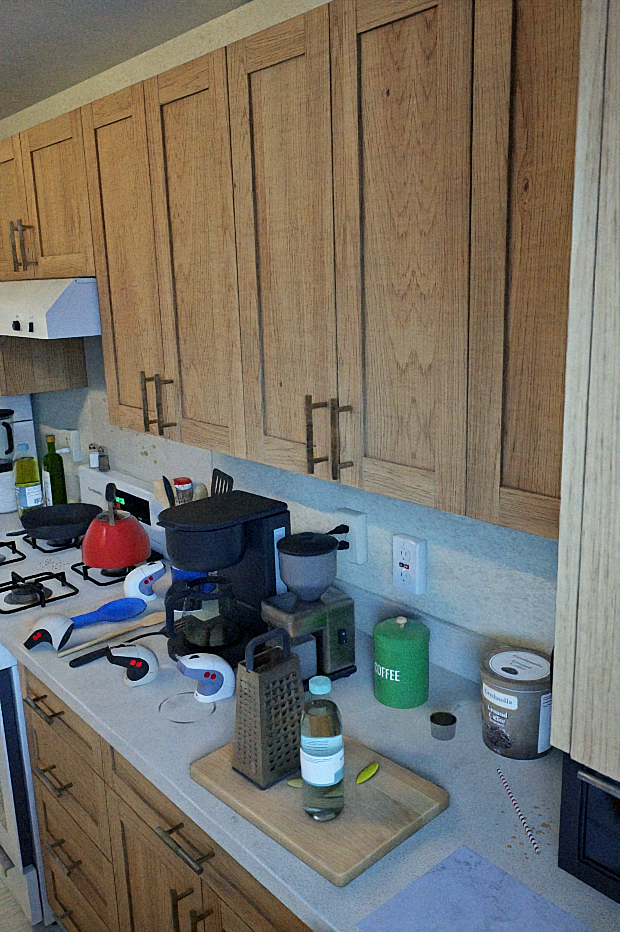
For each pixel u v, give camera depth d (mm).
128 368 1913
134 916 1671
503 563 1519
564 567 566
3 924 2202
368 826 1164
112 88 2324
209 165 1517
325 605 1575
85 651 1795
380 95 1163
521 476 1089
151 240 1715
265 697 1241
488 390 1098
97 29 1953
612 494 525
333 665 1603
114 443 2711
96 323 1972
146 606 1987
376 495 1759
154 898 1568
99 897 1805
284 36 1287
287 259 1389
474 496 1150
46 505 2964
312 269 1333
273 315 1447
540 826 1184
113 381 1971
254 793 1247
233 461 2176
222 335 1583
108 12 1833
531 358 1044
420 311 1176
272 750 1258
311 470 1364
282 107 1330
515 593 1510
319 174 1280
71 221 2010
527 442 1072
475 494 1148
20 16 1840
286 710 1272
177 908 1384
